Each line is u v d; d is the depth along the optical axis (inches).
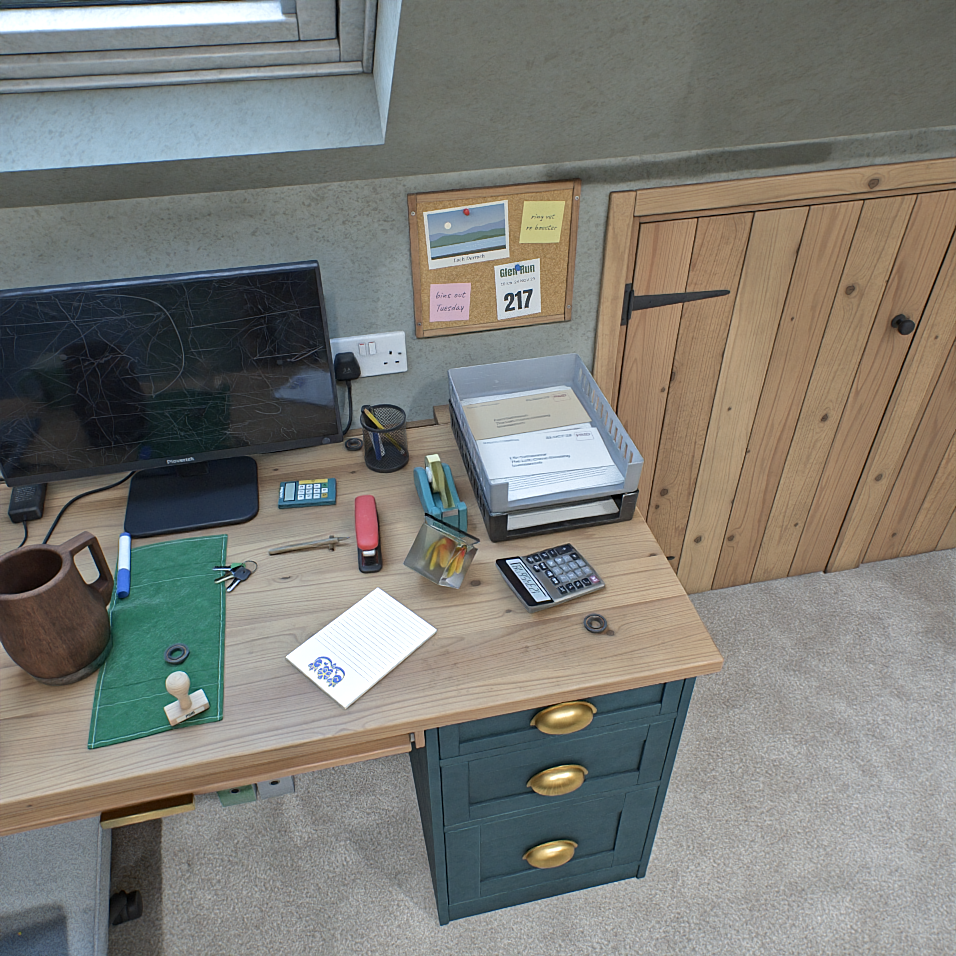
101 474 53.59
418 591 50.30
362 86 48.41
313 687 44.95
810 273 65.66
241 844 68.19
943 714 77.26
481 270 58.91
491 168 54.82
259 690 44.84
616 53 42.03
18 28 41.69
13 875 48.48
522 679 45.22
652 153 56.58
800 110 53.16
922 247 66.49
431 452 60.98
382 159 50.71
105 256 52.98
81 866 48.82
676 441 73.81
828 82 49.59
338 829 69.06
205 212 52.61
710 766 73.23
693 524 81.27
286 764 45.77
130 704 44.13
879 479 83.08
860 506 85.09
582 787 54.81
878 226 64.32
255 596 50.11
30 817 43.64
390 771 73.08
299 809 70.45
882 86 51.47
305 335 50.96
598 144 53.52
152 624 48.39
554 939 62.38
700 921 63.31
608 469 54.80
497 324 61.73
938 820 69.41
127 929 63.30
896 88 52.13
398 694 44.54
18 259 51.96
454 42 38.66
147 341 49.02
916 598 88.27
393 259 57.31
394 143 48.67
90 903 47.39
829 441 78.13
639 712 50.62
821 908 64.03
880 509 86.10
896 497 85.50
